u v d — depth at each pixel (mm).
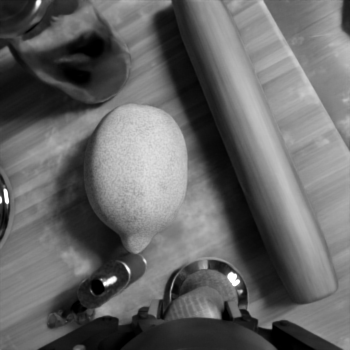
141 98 366
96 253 364
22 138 383
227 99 314
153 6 370
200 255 349
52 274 370
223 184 349
